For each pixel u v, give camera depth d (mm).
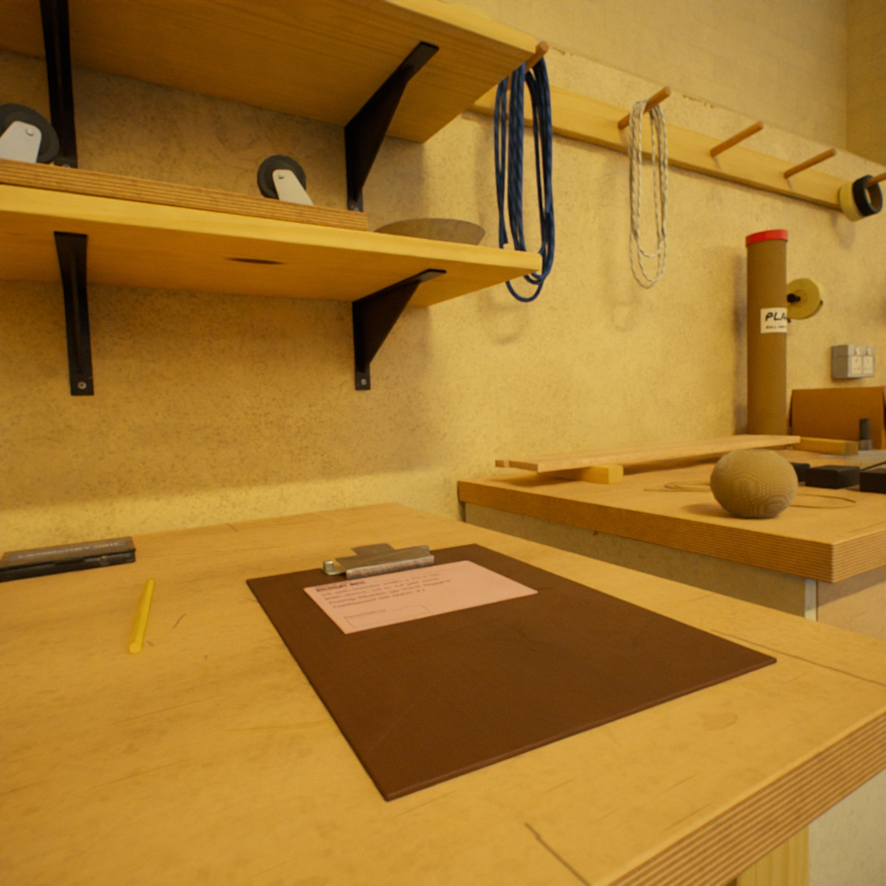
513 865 185
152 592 474
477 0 1319
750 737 250
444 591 446
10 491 671
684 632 355
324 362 855
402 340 918
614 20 1535
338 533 684
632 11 1567
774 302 1253
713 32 1741
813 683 294
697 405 1292
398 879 181
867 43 2072
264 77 722
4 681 328
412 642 355
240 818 211
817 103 2039
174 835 204
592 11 1495
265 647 362
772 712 268
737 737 250
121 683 321
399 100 738
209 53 670
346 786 227
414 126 863
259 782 231
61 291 689
